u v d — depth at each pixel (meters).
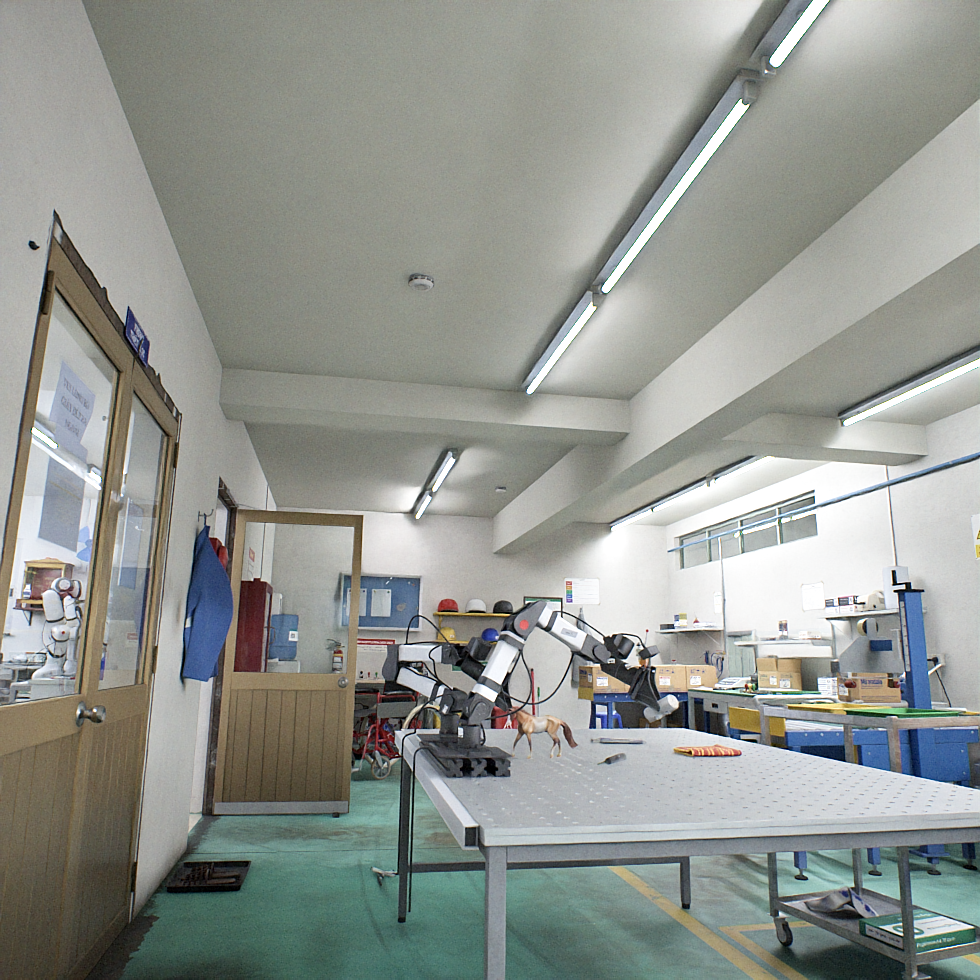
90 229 2.066
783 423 4.986
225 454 4.665
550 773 2.036
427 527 8.758
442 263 3.161
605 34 1.972
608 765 2.203
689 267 3.157
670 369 4.211
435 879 3.594
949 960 2.641
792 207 2.719
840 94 2.162
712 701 6.441
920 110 2.214
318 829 4.575
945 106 2.194
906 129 2.297
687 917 3.101
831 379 4.381
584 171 2.542
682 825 1.434
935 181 2.318
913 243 2.402
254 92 2.198
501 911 1.353
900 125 2.281
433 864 3.062
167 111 2.278
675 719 8.750
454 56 2.056
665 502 7.724
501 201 2.721
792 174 2.532
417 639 8.470
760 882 3.601
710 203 2.707
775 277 3.200
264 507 7.183
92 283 2.123
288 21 1.944
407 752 2.565
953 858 4.037
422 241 2.994
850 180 2.555
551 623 2.237
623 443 4.865
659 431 4.314
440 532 8.774
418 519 8.758
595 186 2.623
